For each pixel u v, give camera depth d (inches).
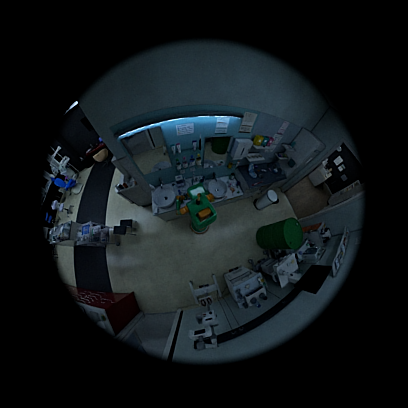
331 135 27.43
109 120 17.85
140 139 30.30
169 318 43.64
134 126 23.09
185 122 31.50
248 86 20.29
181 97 21.93
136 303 45.08
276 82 16.63
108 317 17.44
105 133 20.67
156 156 41.44
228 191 73.29
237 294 36.64
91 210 76.88
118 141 26.35
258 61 10.30
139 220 79.07
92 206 79.23
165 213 60.45
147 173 48.84
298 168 62.12
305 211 92.61
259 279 38.33
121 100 14.71
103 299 28.67
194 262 67.97
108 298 31.96
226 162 63.81
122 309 30.09
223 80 18.29
